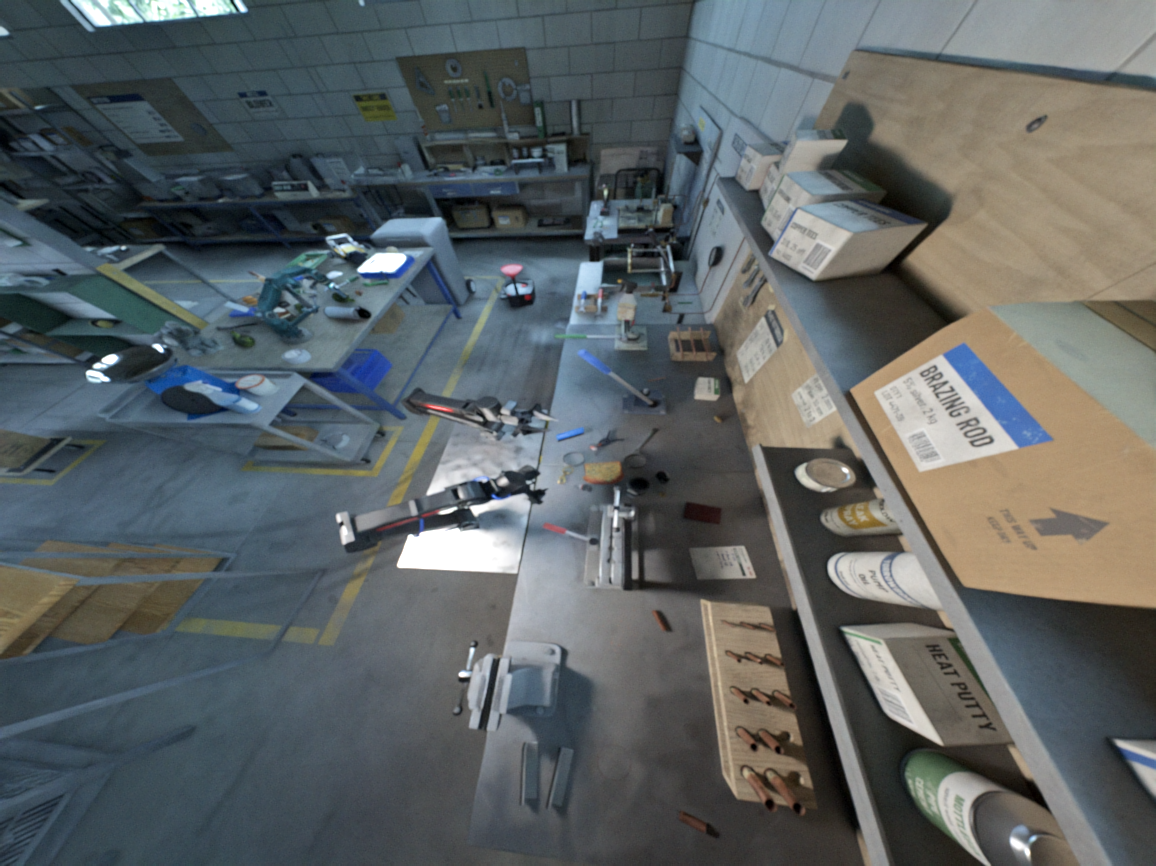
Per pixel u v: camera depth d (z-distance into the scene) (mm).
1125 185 316
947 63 499
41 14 2905
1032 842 277
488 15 2756
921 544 289
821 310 509
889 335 463
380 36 2908
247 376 1518
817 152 648
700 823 588
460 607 1571
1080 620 245
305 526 1880
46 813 1069
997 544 239
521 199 4182
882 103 618
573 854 581
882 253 521
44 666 1509
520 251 4042
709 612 756
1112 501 187
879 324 479
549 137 3405
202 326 2868
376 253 2486
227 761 1274
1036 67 408
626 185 3731
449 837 1123
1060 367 216
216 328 1891
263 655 1451
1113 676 224
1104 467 191
